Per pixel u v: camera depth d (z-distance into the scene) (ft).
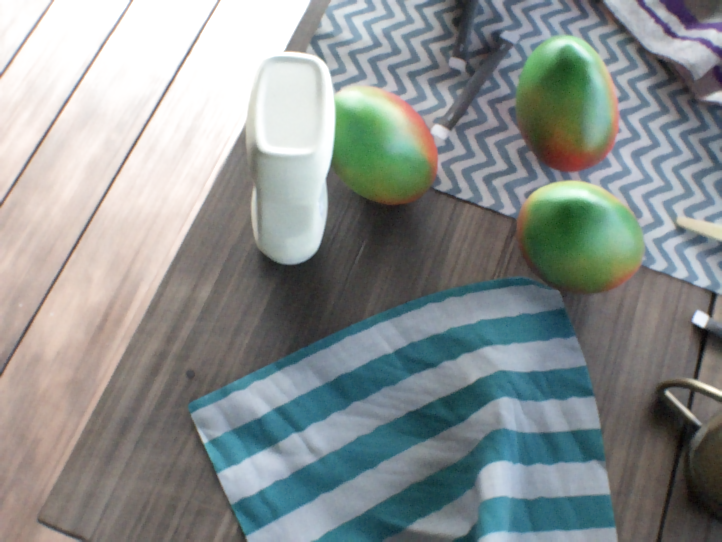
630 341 1.825
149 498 1.614
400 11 2.117
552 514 1.663
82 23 4.981
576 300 1.852
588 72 1.744
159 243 4.475
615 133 1.830
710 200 1.978
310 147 1.391
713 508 1.654
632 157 2.006
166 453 1.650
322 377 1.731
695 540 1.669
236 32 5.047
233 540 1.597
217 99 4.853
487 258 1.872
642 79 2.099
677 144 2.032
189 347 1.736
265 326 1.768
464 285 1.837
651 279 1.887
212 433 1.668
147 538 1.586
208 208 1.863
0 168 4.568
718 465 1.575
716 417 1.656
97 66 4.873
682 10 2.178
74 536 1.579
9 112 4.707
